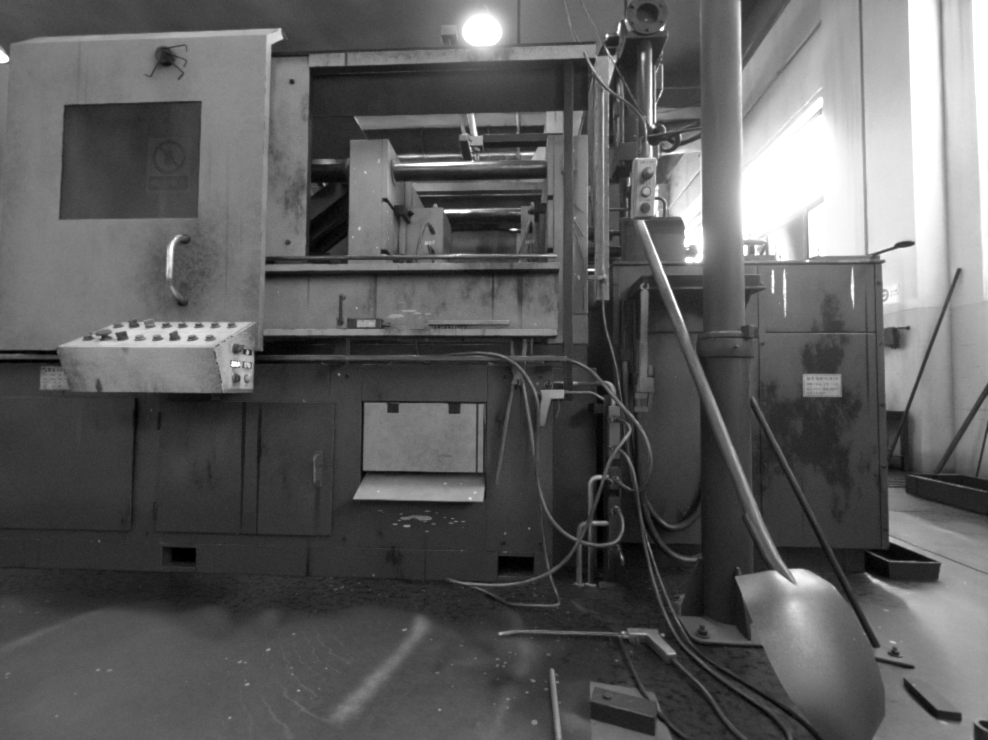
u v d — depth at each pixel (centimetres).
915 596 150.1
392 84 169.1
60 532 168.2
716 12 135.9
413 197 228.5
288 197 166.4
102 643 119.0
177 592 149.1
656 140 155.4
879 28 431.4
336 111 169.9
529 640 121.9
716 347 130.8
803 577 101.6
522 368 157.5
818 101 562.8
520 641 121.4
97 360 134.7
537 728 90.1
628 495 169.3
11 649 116.0
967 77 372.8
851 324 167.4
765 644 92.6
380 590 151.7
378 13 710.4
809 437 166.7
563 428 175.6
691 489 168.2
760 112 697.3
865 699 88.5
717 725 91.3
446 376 162.7
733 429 129.0
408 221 201.4
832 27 497.0
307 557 162.8
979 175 362.6
